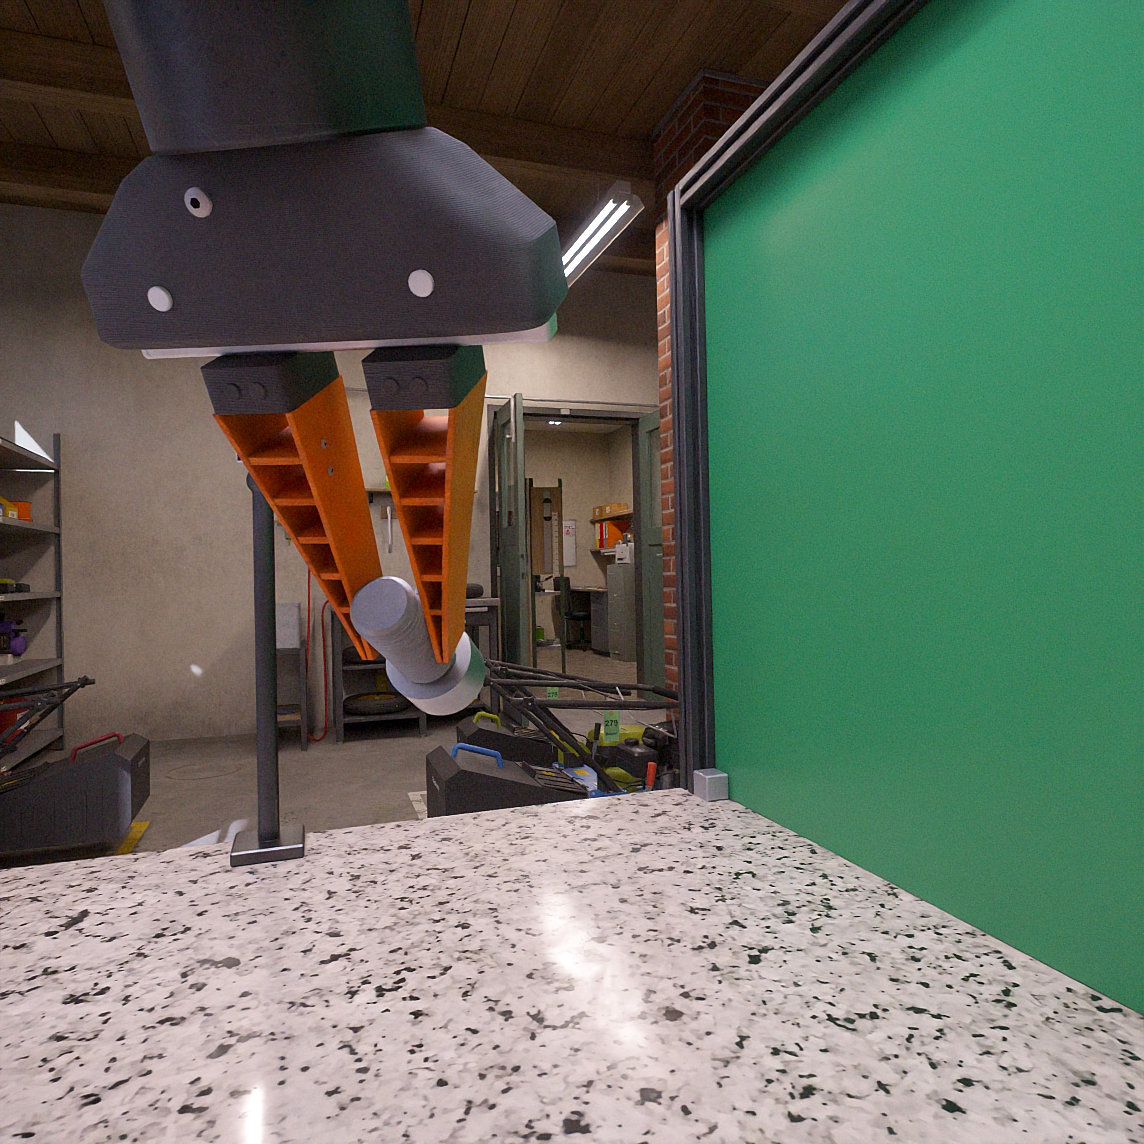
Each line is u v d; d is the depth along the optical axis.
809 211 0.675
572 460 9.876
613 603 8.291
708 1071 0.376
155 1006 0.444
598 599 8.644
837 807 0.653
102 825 2.519
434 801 2.385
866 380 0.610
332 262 0.168
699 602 0.853
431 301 0.169
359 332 0.175
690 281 0.855
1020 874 0.485
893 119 0.578
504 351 5.277
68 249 4.451
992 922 0.506
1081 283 0.440
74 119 3.582
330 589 0.230
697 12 2.978
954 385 0.528
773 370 0.731
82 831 2.501
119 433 4.522
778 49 3.199
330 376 0.214
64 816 2.485
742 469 0.787
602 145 3.780
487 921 0.544
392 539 5.019
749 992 0.446
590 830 0.731
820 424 0.666
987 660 0.506
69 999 0.453
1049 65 0.457
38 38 3.019
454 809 2.213
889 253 0.584
